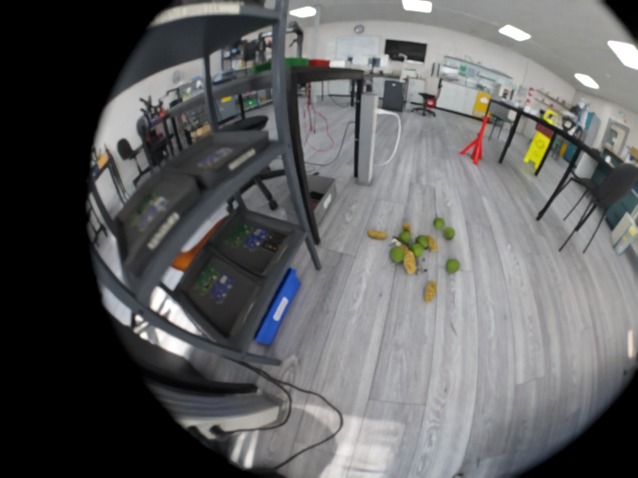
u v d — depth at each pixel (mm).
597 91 1829
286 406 276
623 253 891
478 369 437
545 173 2125
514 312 614
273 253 461
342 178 1270
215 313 277
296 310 567
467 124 3550
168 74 853
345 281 698
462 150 1920
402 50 3920
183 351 232
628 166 358
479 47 3407
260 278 397
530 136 4228
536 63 3073
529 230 1059
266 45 525
